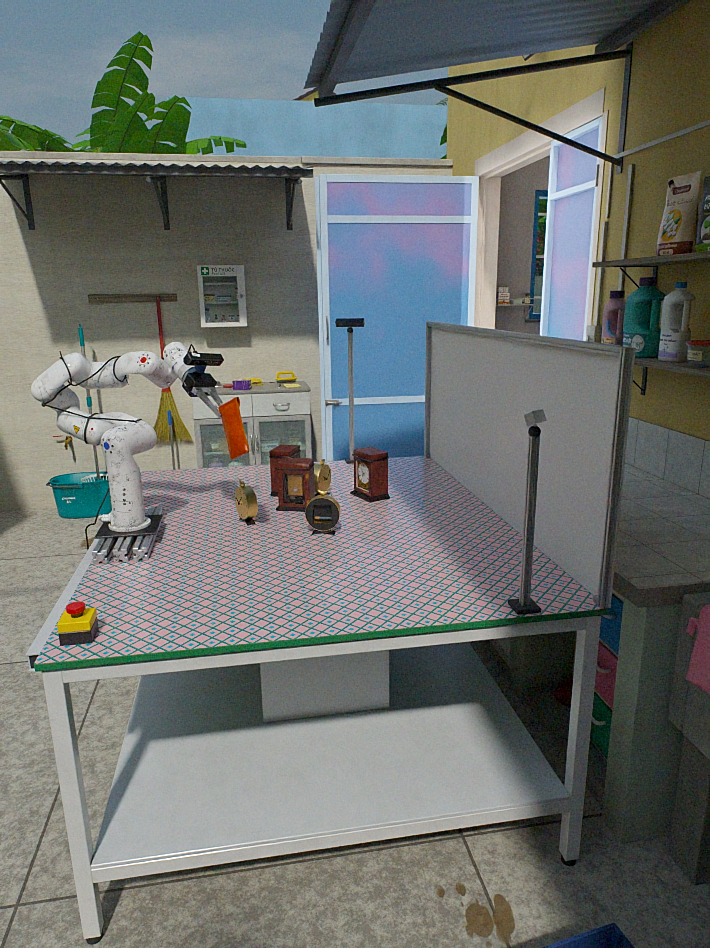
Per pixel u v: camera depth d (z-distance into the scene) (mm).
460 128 4550
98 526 4481
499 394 2171
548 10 2181
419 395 4558
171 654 1413
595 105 2865
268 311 4795
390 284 4333
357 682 2046
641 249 2607
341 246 4224
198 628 1504
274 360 4892
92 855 1549
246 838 1596
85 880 1533
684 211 2195
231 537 2069
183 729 2002
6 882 1754
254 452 4575
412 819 1648
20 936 1605
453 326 2539
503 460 2169
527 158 3658
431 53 2377
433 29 2143
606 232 2839
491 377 2233
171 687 2218
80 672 1399
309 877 1756
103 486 4625
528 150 3530
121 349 4687
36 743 2301
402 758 1863
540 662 2451
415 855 1820
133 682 2658
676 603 1656
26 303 4505
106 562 1878
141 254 4551
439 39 2235
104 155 4358
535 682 2470
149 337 4699
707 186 2103
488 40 2337
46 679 1390
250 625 1515
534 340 1843
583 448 1646
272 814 1669
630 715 1754
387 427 4581
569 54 3063
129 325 4655
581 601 1608
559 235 3324
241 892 1715
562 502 1774
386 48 2218
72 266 4495
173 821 1651
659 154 2465
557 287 3376
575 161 3128
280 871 1776
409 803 1698
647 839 1862
